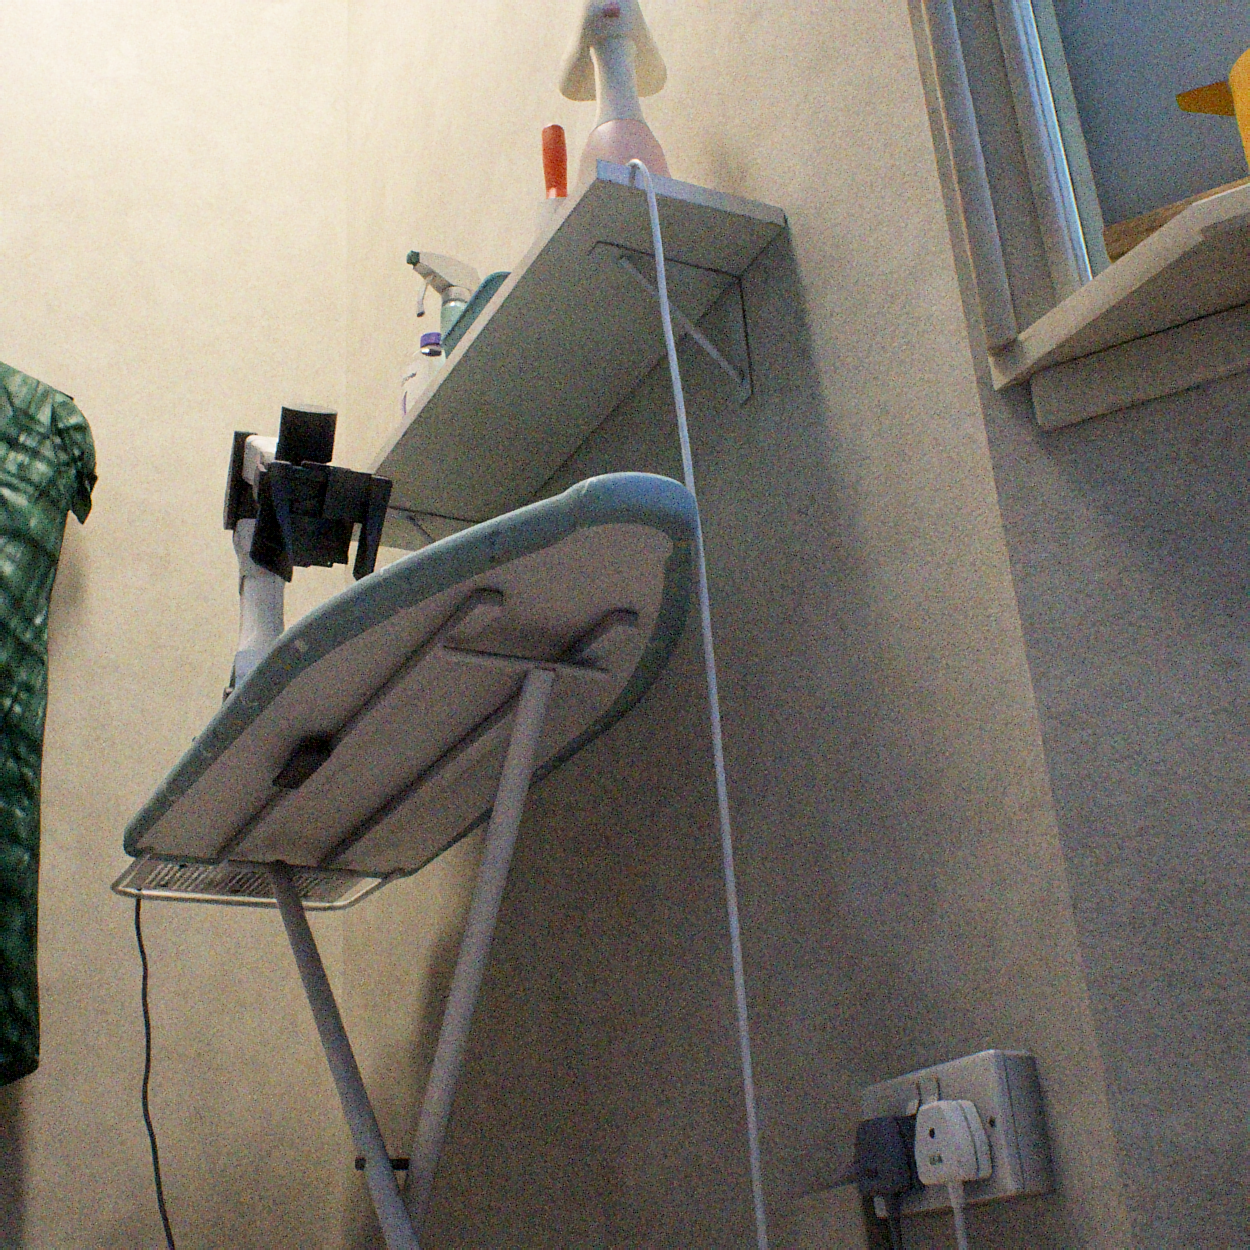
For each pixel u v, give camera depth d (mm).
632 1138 1544
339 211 2883
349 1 3083
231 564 2519
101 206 2685
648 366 1732
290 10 3025
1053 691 1137
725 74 1689
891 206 1386
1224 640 1088
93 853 2256
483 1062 1865
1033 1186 1050
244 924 2302
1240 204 1067
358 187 2845
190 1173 2140
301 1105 2233
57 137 2704
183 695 2402
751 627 1487
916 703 1258
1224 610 1095
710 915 1478
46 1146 2083
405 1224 1433
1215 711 1075
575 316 1646
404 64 2707
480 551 1296
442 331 2006
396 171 2660
